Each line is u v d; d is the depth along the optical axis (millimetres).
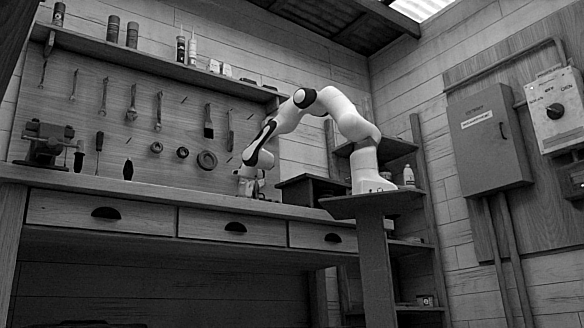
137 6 2781
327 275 2923
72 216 1657
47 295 2041
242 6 3266
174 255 2131
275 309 2642
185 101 2727
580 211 2358
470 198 2792
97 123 2390
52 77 2338
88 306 2116
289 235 2153
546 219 2483
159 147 2505
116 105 2480
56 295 2060
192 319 2361
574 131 2353
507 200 2673
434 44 3334
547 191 2505
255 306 2579
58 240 1761
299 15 3481
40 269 2058
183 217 1890
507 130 2621
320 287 2730
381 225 1923
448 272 2914
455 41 3193
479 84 2957
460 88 3066
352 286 3007
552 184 2491
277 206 2097
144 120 2542
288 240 2151
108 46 2424
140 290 2265
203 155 2677
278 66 3272
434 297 2961
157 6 2862
